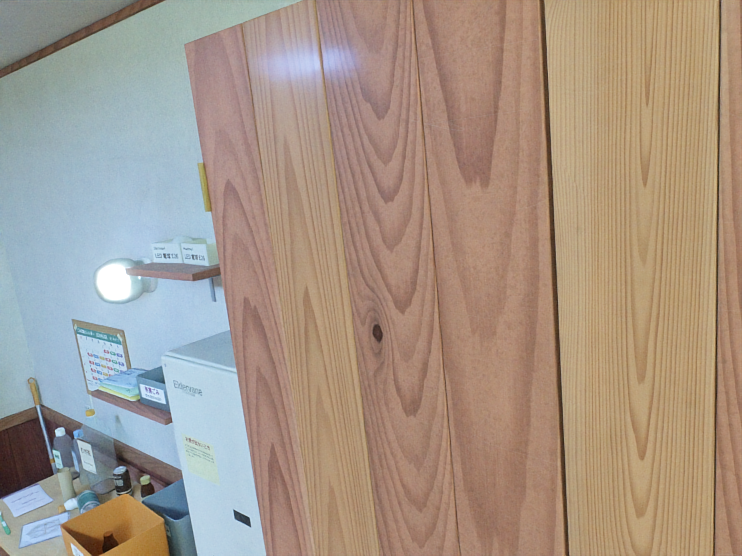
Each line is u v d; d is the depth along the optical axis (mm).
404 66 522
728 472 423
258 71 643
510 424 534
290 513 792
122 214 1907
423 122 522
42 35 1820
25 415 2750
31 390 2759
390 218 570
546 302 484
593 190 440
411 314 580
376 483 668
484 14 464
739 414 410
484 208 502
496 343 524
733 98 372
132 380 1838
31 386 2758
